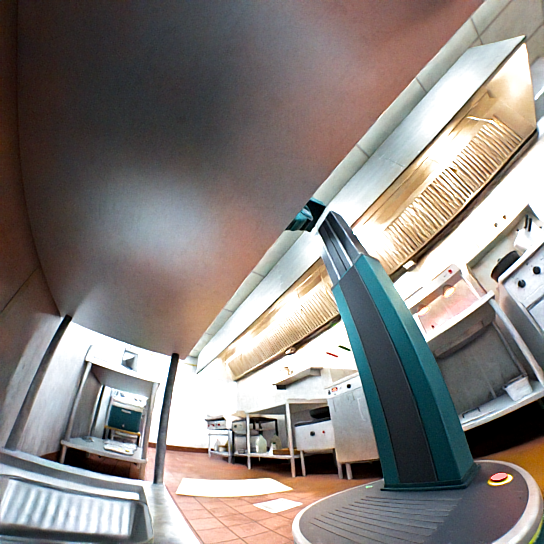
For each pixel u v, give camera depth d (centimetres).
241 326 303.4
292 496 86.8
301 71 21.1
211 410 488.2
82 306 58.7
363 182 174.2
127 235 40.3
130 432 157.9
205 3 11.7
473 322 100.7
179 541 14.7
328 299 287.5
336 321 290.6
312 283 303.0
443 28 11.5
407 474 29.0
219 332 391.4
